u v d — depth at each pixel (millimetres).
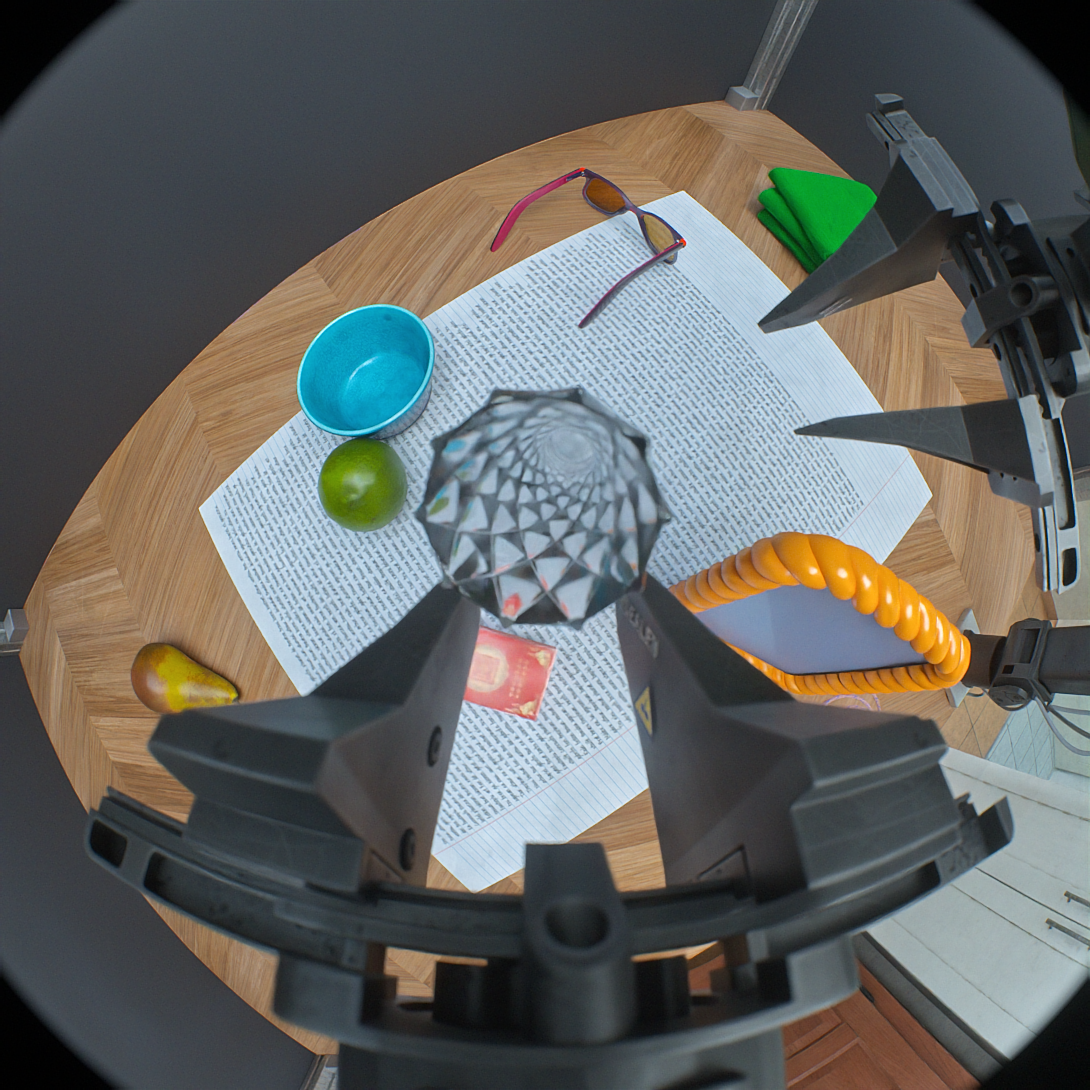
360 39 164
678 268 389
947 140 224
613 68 314
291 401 367
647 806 346
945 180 55
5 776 195
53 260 134
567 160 401
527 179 396
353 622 352
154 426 362
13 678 294
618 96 368
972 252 69
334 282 379
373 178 332
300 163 259
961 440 84
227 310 353
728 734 58
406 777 64
